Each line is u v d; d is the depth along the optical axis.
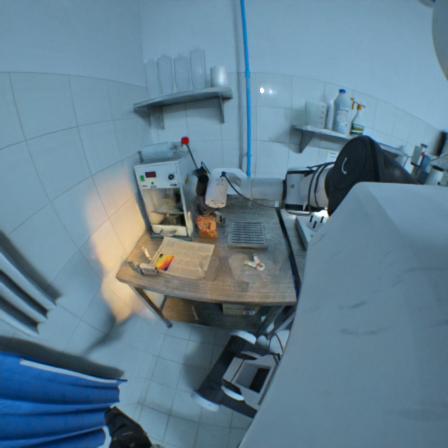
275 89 0.620
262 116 0.729
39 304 0.231
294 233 0.794
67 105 0.293
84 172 0.443
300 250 0.688
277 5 0.297
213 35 0.472
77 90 0.305
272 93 0.637
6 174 0.166
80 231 0.446
